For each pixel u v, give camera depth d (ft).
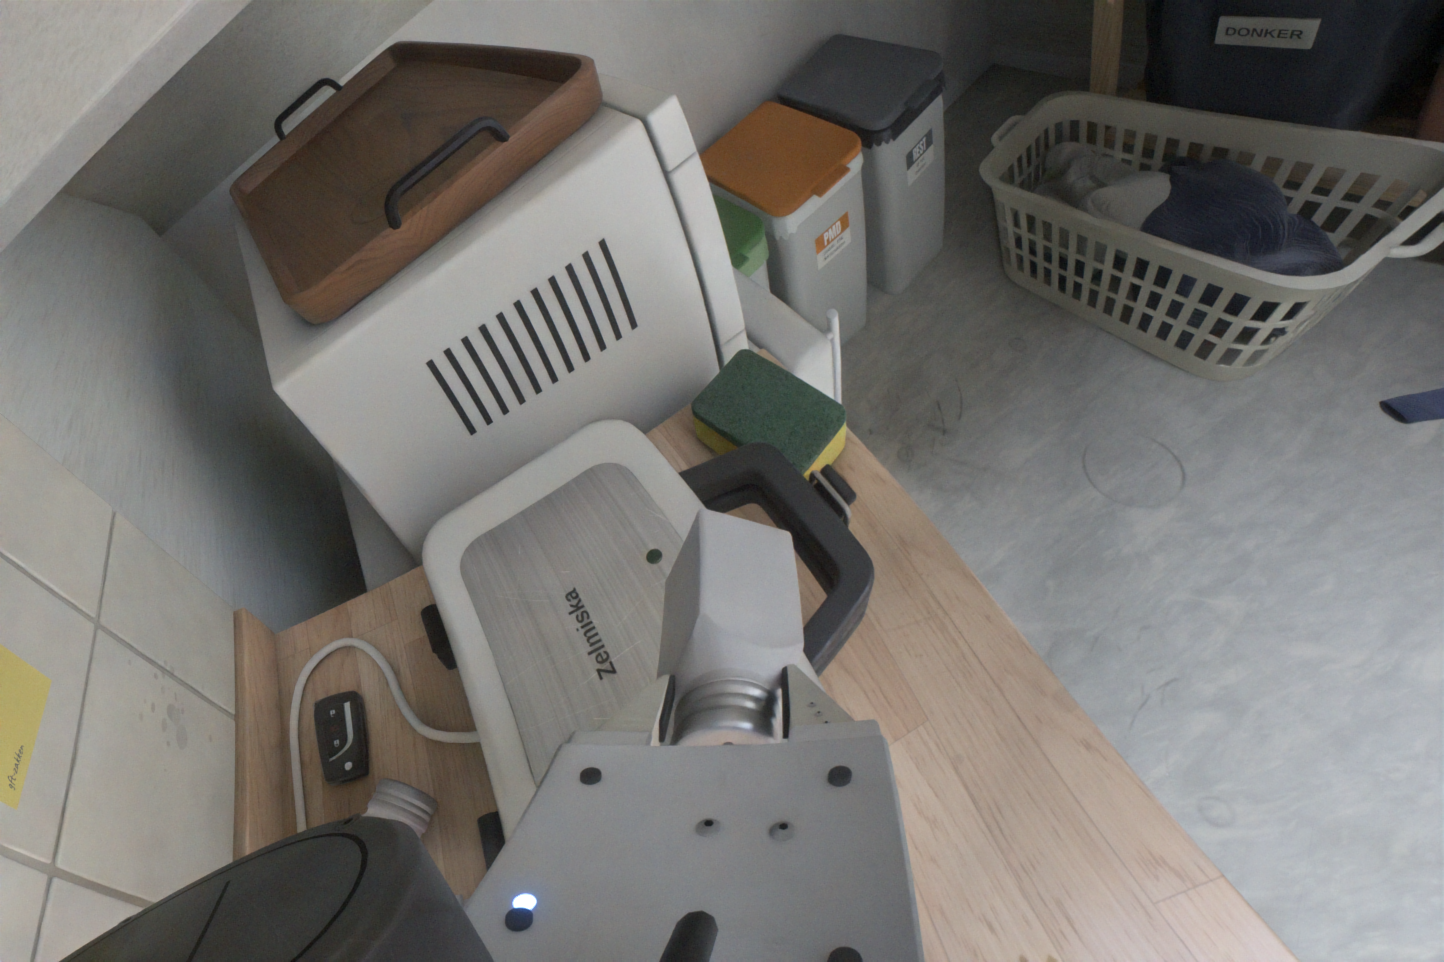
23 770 0.880
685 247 0.798
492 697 0.776
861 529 0.442
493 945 0.243
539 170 0.902
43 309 1.864
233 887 0.212
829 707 0.215
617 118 0.761
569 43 2.388
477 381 1.129
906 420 1.270
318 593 2.180
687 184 0.729
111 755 1.018
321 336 1.234
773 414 0.642
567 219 0.872
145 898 0.878
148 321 2.448
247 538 1.982
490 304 1.023
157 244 3.264
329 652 1.416
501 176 0.942
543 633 0.762
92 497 1.420
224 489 2.062
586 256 0.896
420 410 1.209
